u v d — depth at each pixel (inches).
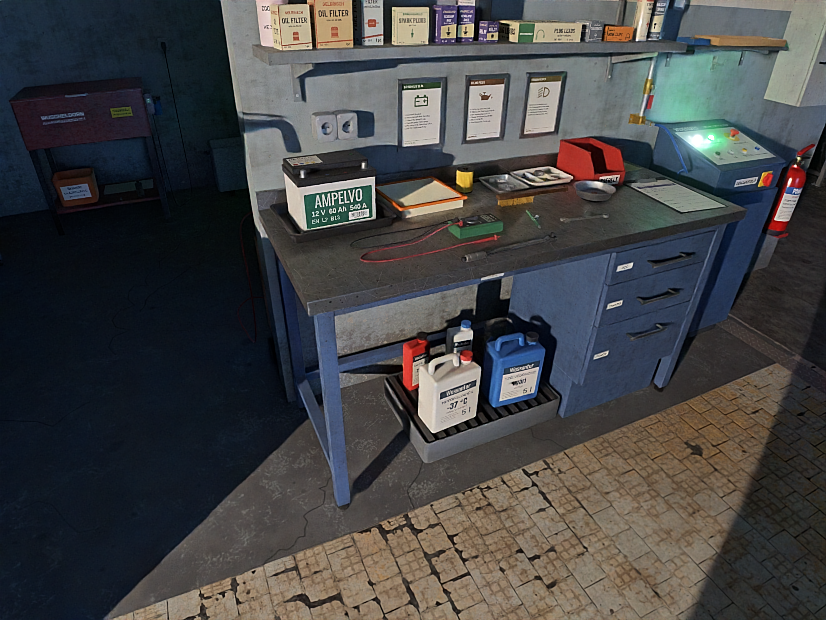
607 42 65.34
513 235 61.05
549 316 81.37
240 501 69.84
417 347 78.76
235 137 168.71
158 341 100.26
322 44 52.92
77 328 103.56
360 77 64.12
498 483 73.05
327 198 58.70
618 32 66.92
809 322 108.71
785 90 93.07
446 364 73.06
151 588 59.15
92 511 67.69
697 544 64.76
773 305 114.45
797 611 57.03
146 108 135.59
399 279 51.84
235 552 63.45
